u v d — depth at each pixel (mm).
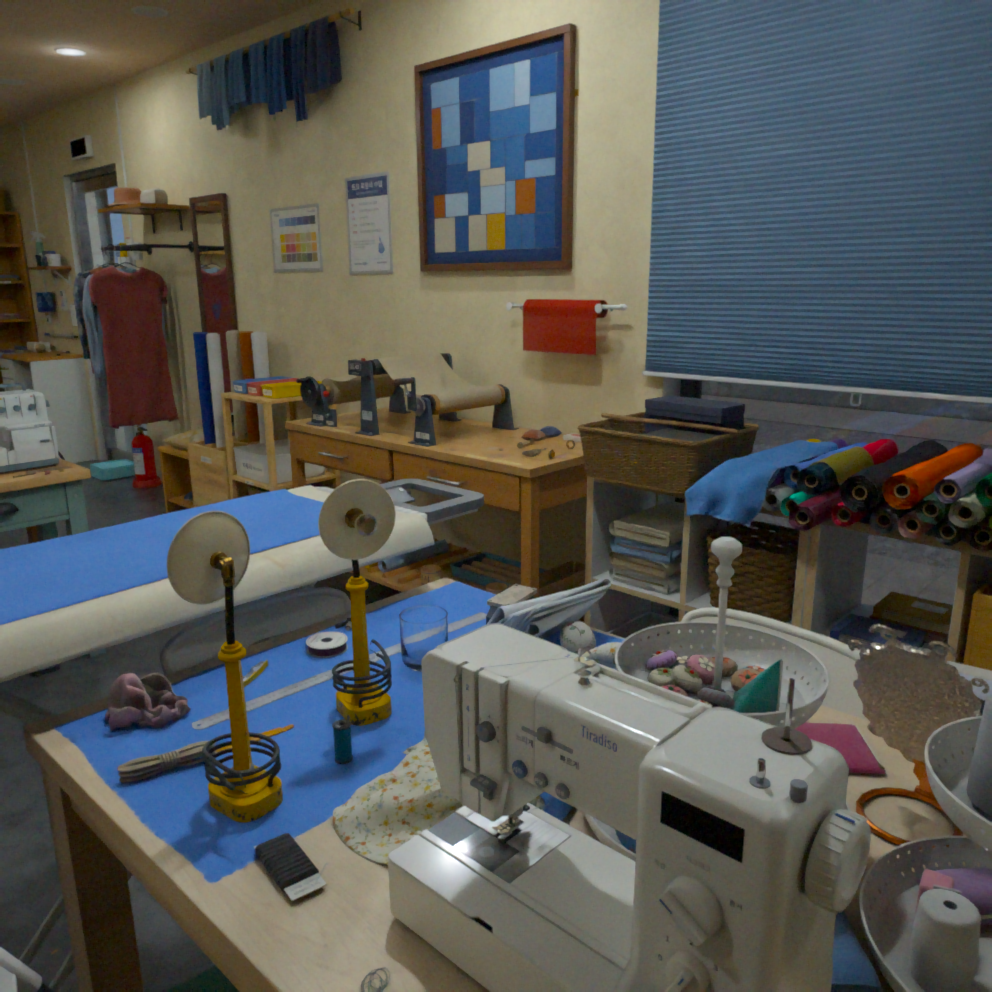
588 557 2847
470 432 3363
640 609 3131
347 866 954
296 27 3840
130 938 1361
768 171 2537
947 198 2221
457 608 1704
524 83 3122
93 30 4260
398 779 1081
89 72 5098
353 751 1187
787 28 2414
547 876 823
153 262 5484
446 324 3680
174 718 1276
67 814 1248
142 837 1007
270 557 1535
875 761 1131
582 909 779
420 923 833
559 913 775
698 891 608
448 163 3470
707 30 2586
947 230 2233
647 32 2754
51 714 1524
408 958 823
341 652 1502
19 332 7423
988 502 1906
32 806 2280
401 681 1394
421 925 833
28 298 7123
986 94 2117
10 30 4248
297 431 3629
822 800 604
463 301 3580
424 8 3413
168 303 5449
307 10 3923
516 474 2746
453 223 3516
